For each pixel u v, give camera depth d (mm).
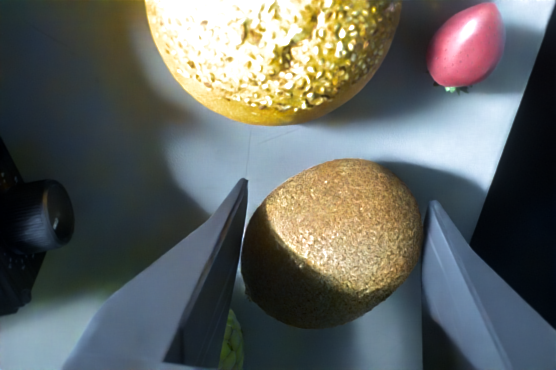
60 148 157
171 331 99
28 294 143
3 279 135
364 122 171
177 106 156
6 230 134
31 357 208
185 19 112
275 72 119
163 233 183
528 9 158
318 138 171
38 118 151
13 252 141
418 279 221
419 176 188
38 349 206
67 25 137
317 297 143
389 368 257
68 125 154
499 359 101
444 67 142
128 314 102
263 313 217
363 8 115
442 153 184
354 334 236
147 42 143
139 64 147
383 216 142
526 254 293
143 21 140
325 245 140
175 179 171
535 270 285
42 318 197
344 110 167
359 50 122
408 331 242
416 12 152
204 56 117
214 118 161
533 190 285
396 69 162
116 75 147
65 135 155
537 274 283
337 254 140
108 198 171
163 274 115
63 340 206
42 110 149
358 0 113
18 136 153
